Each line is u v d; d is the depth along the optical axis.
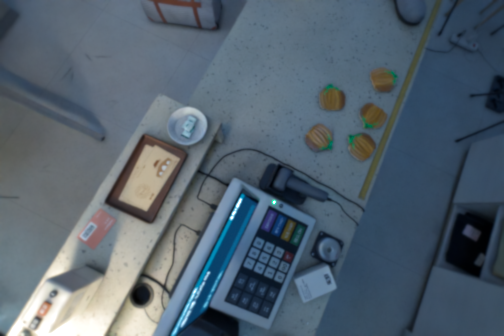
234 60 0.842
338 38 0.879
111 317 0.524
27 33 1.799
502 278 1.223
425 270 1.611
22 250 1.518
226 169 0.768
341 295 1.556
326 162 0.788
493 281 1.238
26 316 0.421
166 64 1.804
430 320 1.373
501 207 1.320
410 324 1.543
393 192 1.701
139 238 0.557
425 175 1.736
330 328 1.517
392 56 0.875
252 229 0.674
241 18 0.875
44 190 1.593
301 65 0.851
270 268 0.673
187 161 0.596
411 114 1.822
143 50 1.817
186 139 0.601
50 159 1.632
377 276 1.589
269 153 0.785
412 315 1.554
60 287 0.432
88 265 0.541
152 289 0.691
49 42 1.793
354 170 0.788
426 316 1.409
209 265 0.404
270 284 0.674
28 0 1.851
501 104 1.869
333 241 0.713
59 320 0.436
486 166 1.495
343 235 0.747
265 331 0.686
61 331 0.514
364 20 0.899
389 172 1.728
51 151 1.643
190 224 0.731
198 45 1.847
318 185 0.773
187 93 1.769
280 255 0.684
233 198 0.394
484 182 1.456
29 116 1.681
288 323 0.693
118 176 0.566
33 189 1.590
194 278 0.369
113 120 1.704
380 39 0.886
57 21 1.829
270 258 0.680
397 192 1.703
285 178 0.669
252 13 0.881
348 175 0.783
